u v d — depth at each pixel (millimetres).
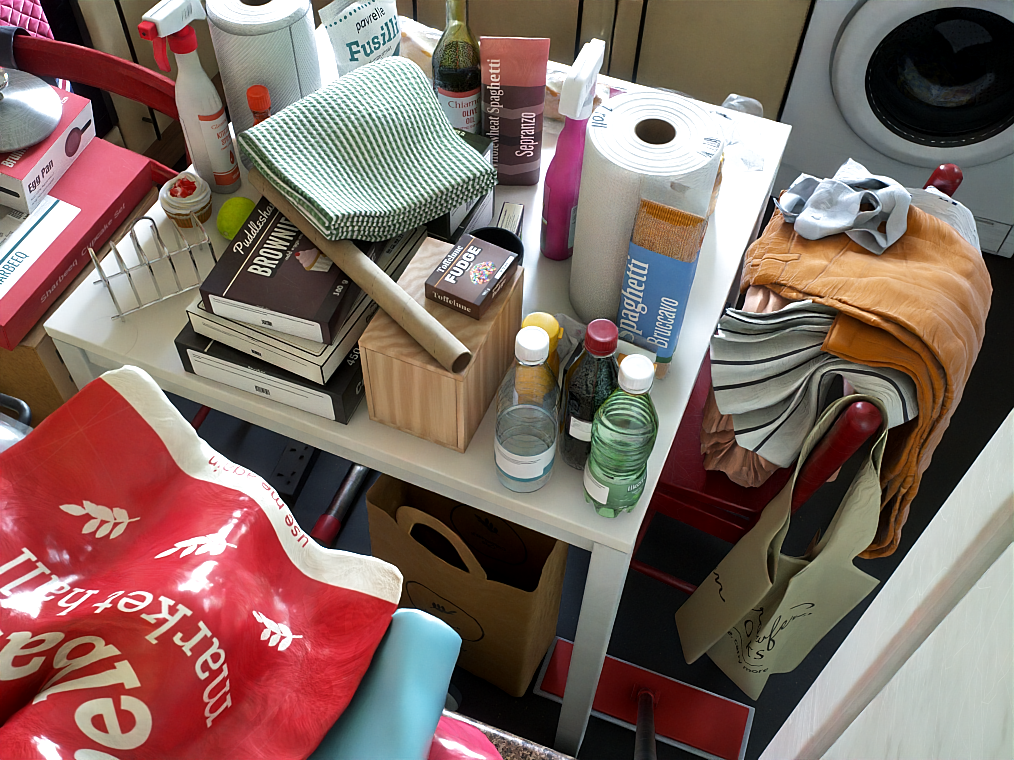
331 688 438
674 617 1796
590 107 1152
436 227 1210
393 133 1140
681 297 1064
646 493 1090
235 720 427
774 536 1322
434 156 1159
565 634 1772
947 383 1094
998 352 2186
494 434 1132
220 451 1988
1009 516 324
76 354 1241
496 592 1401
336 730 434
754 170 1413
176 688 398
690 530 1903
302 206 1074
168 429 478
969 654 312
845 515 1234
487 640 1559
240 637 423
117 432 461
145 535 462
